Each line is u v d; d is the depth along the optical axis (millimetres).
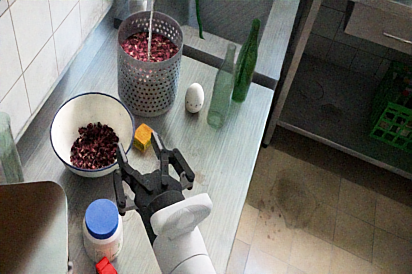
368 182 2187
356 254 1959
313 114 2156
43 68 1068
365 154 2020
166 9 1622
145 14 1168
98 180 1063
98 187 1051
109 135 1098
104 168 958
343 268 1919
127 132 1069
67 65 1171
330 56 2390
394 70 2108
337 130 2100
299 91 2246
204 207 518
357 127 2115
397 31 1591
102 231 867
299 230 2022
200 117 1189
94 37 1275
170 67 1077
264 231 2014
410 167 1983
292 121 2126
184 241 532
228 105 1218
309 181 2181
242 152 1124
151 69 1059
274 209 2083
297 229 2024
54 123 1039
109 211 893
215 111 1204
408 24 1558
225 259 952
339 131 2097
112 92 1235
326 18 2267
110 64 1302
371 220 2062
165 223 505
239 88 1258
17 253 590
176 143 1135
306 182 2177
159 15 1165
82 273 926
